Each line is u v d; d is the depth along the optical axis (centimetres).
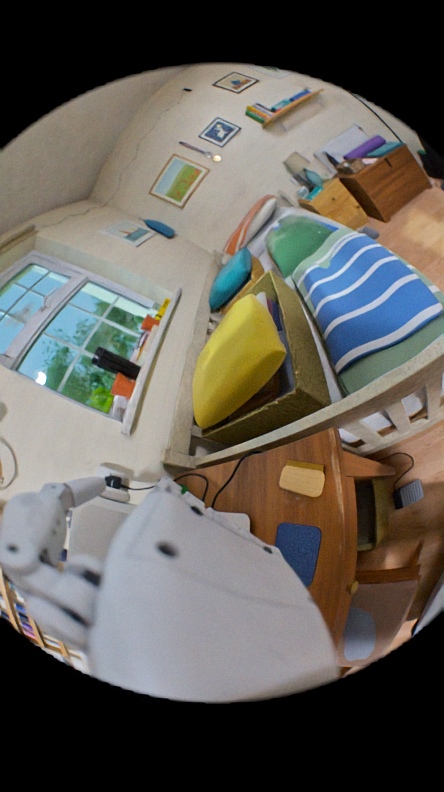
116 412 72.8
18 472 32.3
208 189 122.4
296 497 23.7
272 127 57.9
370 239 41.5
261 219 106.6
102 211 113.0
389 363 31.9
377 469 36.7
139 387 67.7
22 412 40.4
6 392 38.2
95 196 112.5
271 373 44.7
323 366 54.0
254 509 28.8
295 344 48.0
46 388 58.9
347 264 49.0
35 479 35.3
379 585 16.2
